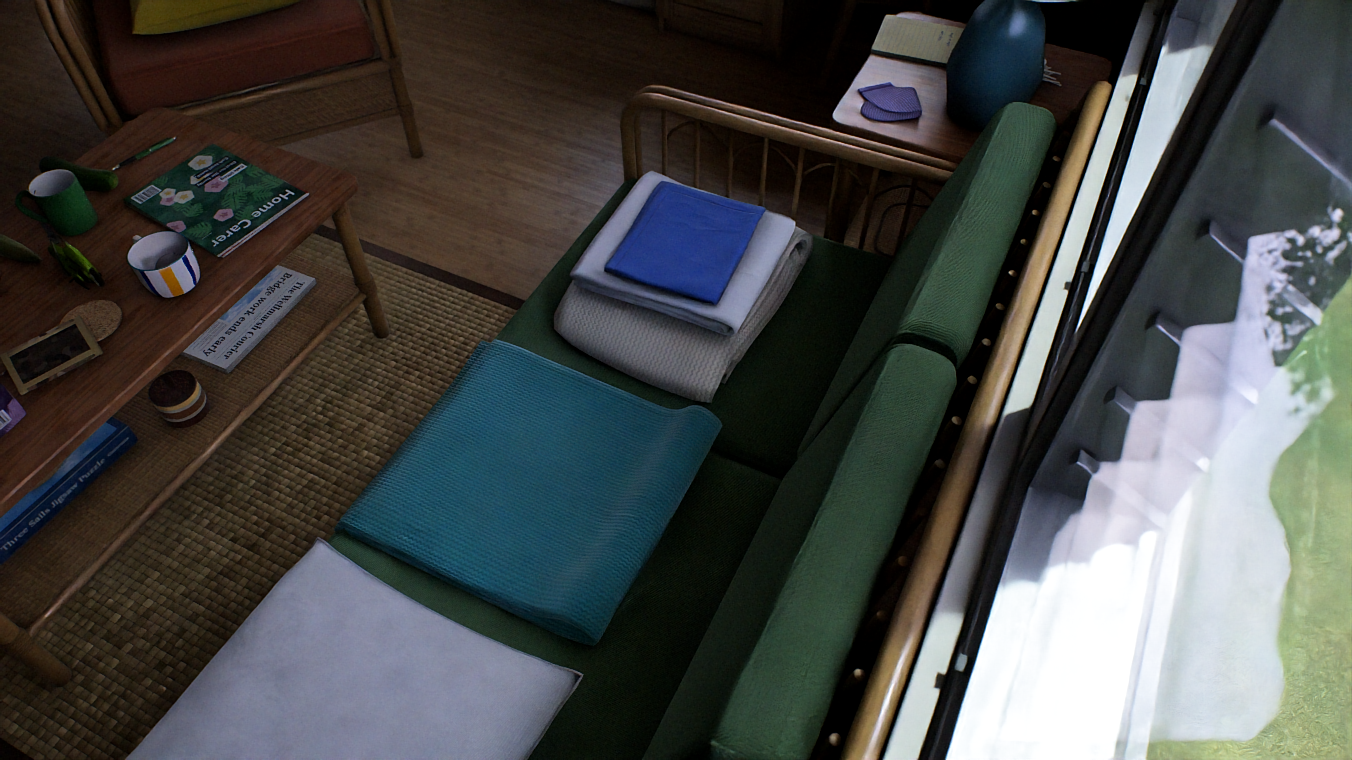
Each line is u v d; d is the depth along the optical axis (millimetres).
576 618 1238
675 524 1382
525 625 1282
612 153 2614
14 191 2518
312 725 1054
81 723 1613
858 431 1028
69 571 1612
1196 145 600
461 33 3009
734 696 844
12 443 1451
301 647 1122
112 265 1702
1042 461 835
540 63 2899
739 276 1530
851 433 1034
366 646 1123
